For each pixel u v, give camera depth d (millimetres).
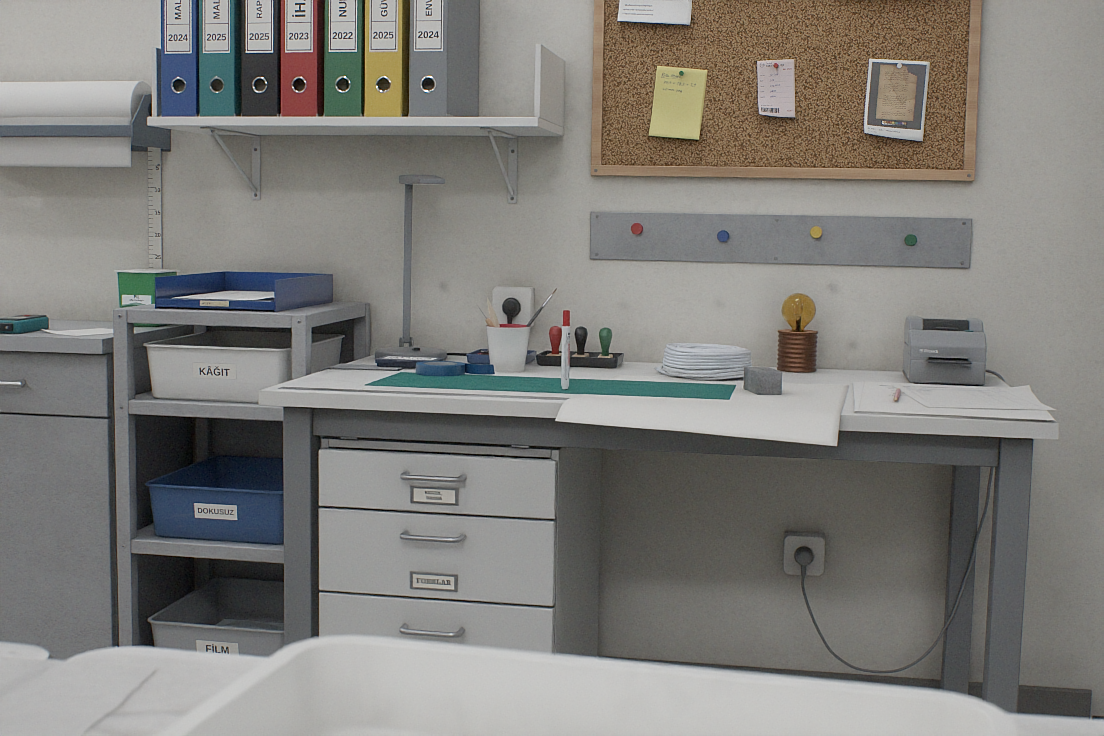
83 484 2719
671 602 2935
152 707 816
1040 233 2724
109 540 2721
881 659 2866
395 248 2967
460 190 2929
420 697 756
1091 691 2786
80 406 2703
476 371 2589
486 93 2898
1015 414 2141
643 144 2838
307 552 2362
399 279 2973
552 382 2489
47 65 3072
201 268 3053
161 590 2951
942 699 690
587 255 2893
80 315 3118
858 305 2803
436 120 2617
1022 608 2154
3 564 2770
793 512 2869
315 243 2999
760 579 2896
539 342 2931
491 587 2314
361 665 766
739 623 2913
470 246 2937
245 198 3018
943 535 2818
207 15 2682
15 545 2760
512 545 2300
